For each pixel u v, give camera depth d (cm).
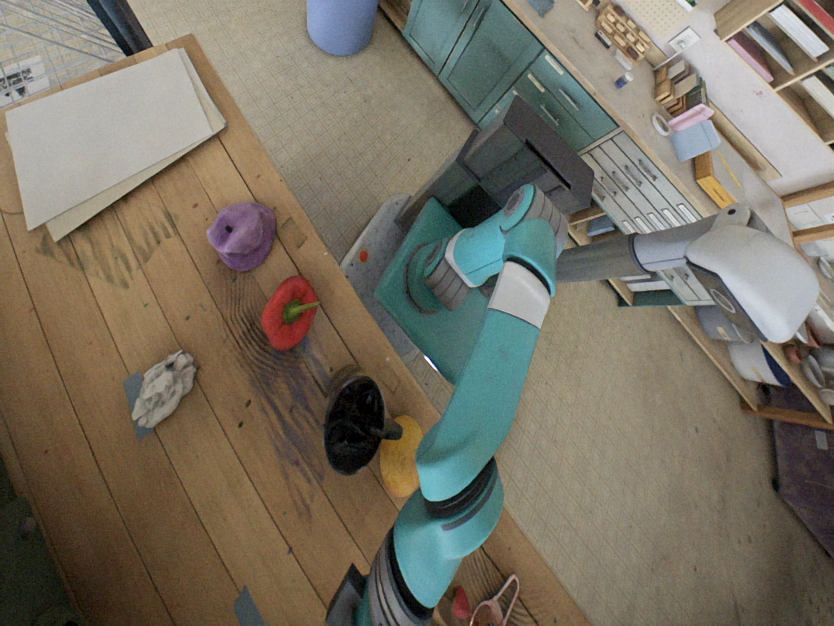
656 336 165.6
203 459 33.9
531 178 56.4
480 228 50.6
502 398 25.8
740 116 139.1
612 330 156.8
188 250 43.7
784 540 130.9
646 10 147.7
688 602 105.2
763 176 139.6
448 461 22.3
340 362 44.2
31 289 34.7
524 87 145.3
